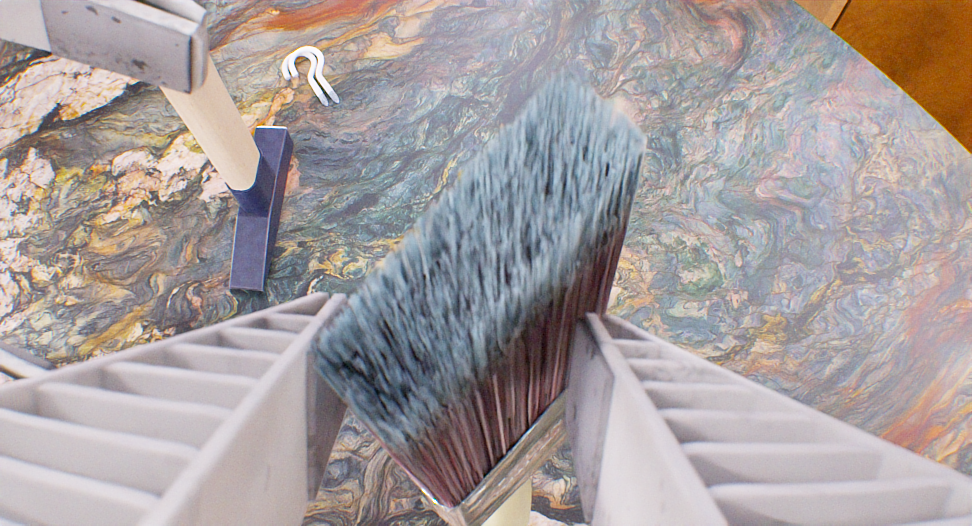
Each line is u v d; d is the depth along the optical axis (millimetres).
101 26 98
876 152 560
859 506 53
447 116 568
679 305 521
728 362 507
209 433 61
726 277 527
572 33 593
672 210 543
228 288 525
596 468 85
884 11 827
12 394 58
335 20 598
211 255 533
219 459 52
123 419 60
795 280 526
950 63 893
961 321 514
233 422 58
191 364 77
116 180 553
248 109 572
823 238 536
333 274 528
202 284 526
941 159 560
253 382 69
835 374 503
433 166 555
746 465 61
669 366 86
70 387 61
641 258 532
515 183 84
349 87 577
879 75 585
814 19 602
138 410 60
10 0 96
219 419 60
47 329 514
